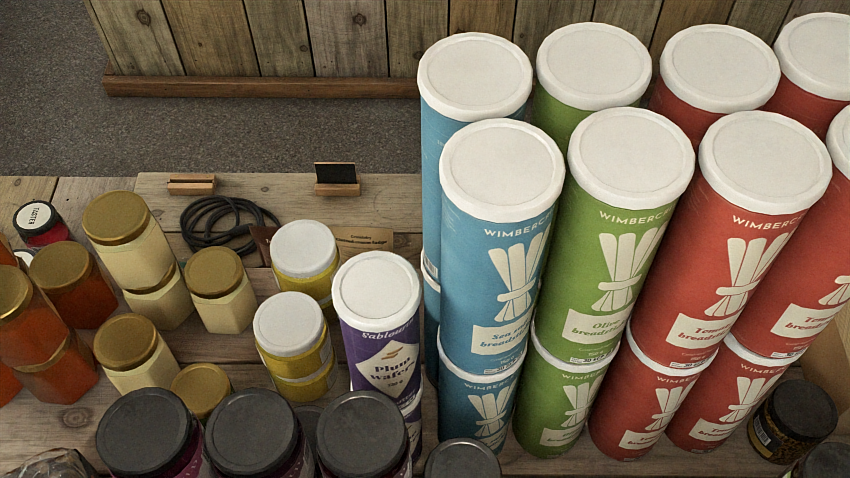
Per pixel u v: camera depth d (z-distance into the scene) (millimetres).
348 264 624
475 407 748
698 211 541
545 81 558
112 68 2450
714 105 544
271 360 844
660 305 637
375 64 2399
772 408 840
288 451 577
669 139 526
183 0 2209
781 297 631
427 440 908
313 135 2384
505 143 524
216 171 2307
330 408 592
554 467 891
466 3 2211
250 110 2440
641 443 842
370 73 2429
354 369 683
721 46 575
